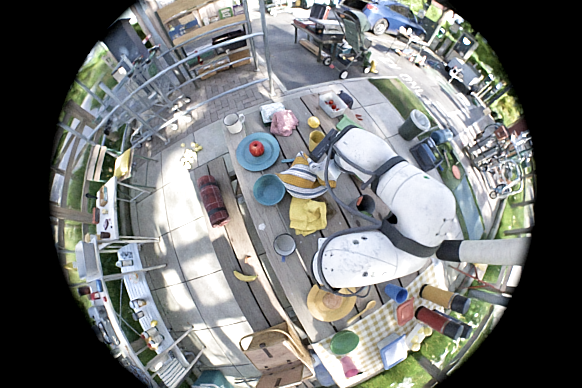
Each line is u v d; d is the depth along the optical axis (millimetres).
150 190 1409
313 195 629
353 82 1931
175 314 1028
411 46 3002
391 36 3074
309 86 1857
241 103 1752
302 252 588
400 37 3219
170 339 670
